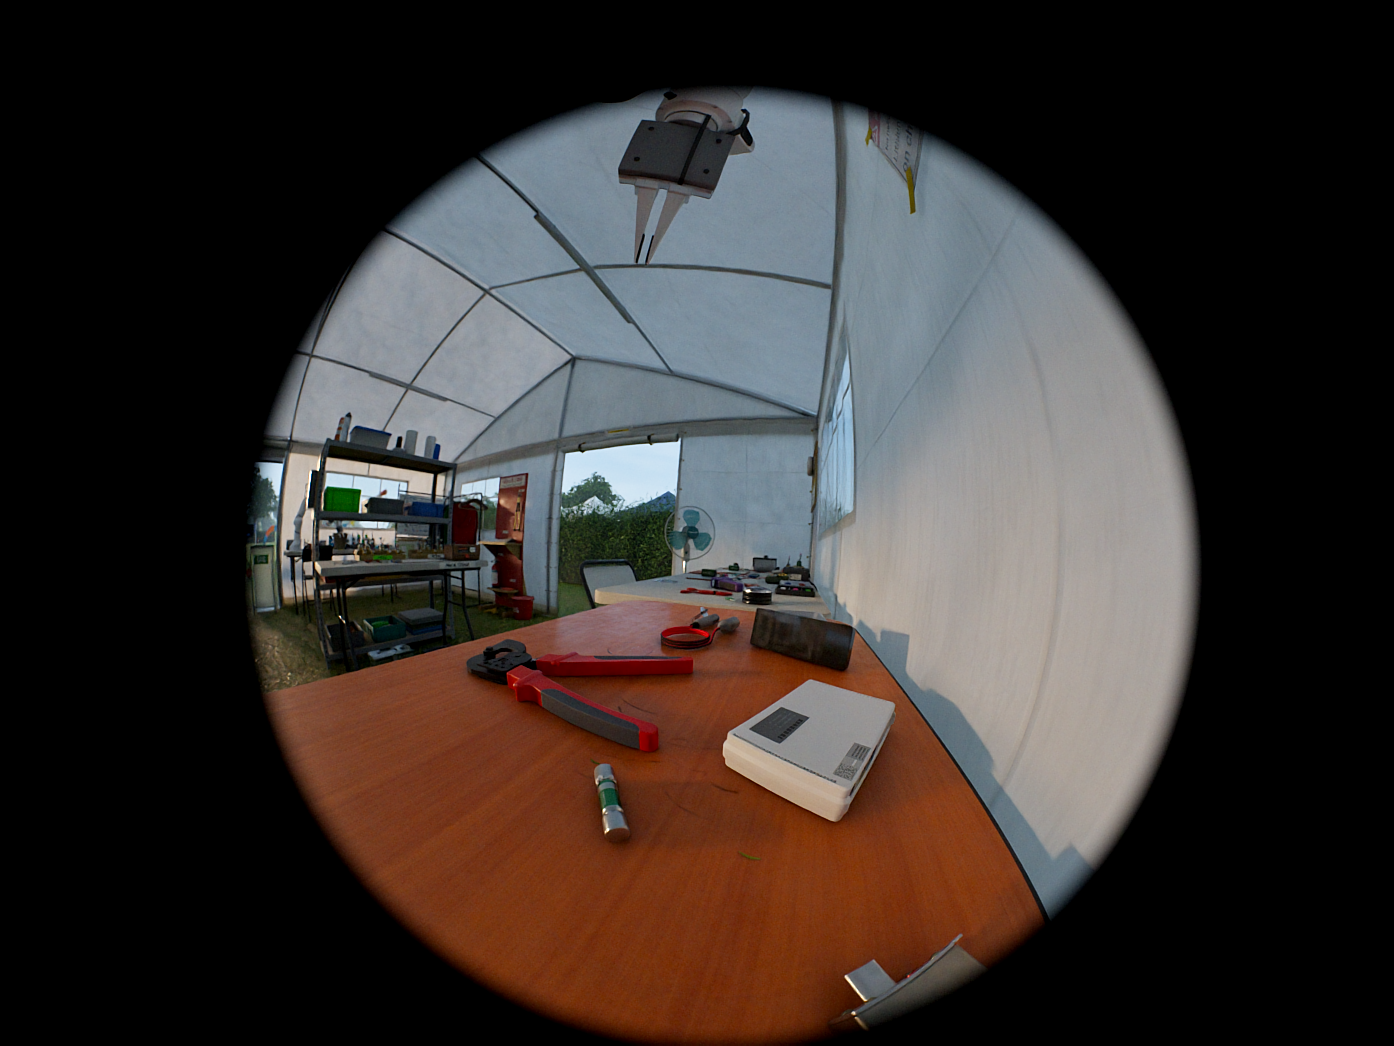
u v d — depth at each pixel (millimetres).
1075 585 103
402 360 1678
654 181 140
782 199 618
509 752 160
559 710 217
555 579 3244
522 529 3117
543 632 439
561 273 1408
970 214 93
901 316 350
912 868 88
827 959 50
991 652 186
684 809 142
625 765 175
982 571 213
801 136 297
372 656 1000
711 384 2688
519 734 183
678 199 161
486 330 2083
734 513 2703
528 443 3340
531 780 141
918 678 326
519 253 1143
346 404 1480
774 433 2575
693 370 2645
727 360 2194
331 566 727
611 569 1543
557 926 56
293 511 1237
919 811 126
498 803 113
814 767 147
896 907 68
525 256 1185
